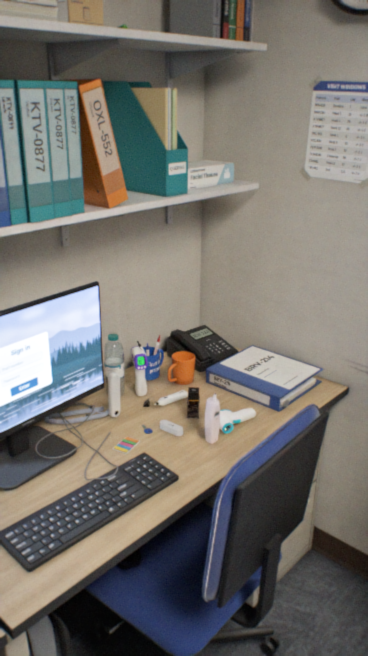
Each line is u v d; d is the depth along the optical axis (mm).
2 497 1407
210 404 1579
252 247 2075
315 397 1881
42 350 1462
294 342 2067
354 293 1852
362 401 1944
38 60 1534
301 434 1300
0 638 1048
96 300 1566
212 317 2305
